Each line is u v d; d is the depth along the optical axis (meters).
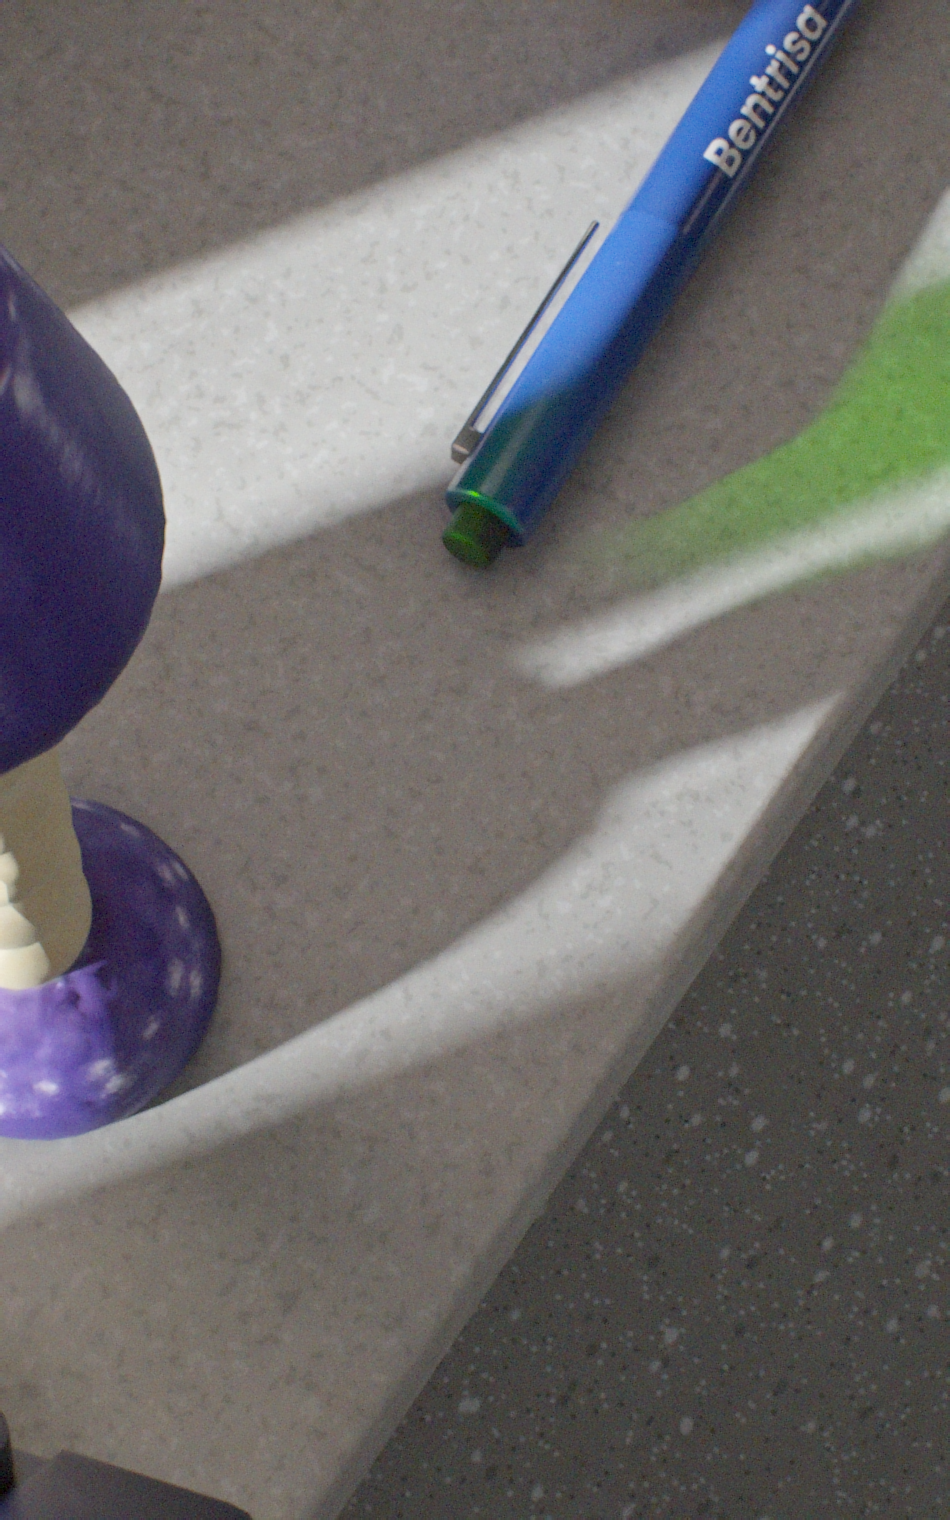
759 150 0.410
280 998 0.377
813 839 1.236
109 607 0.246
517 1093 0.374
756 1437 1.152
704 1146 1.191
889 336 0.411
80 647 0.244
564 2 0.428
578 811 0.387
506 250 0.414
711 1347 1.164
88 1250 0.366
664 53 0.426
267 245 0.414
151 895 0.366
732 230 0.416
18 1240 0.366
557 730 0.390
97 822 0.370
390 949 0.380
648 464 0.404
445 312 0.411
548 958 0.380
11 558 0.231
